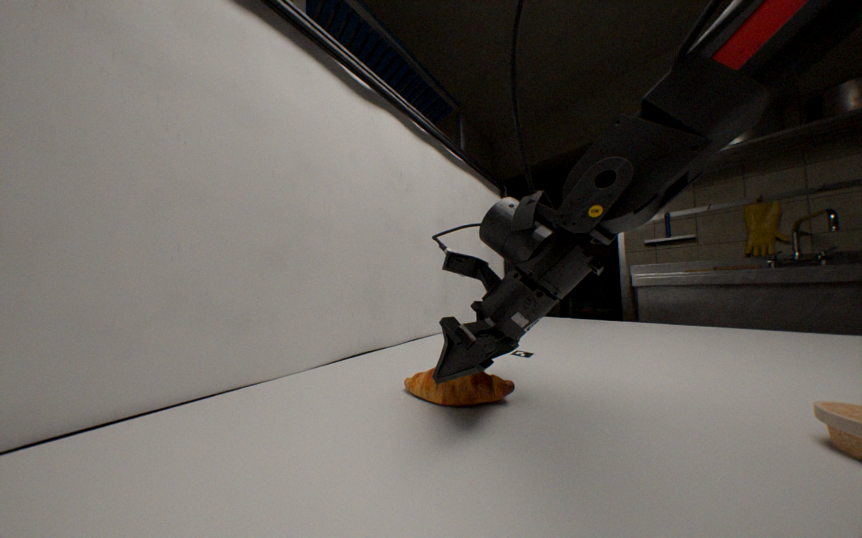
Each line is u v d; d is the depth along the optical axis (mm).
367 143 486
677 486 138
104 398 226
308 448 181
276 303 336
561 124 2042
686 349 418
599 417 212
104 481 154
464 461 163
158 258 256
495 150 2510
